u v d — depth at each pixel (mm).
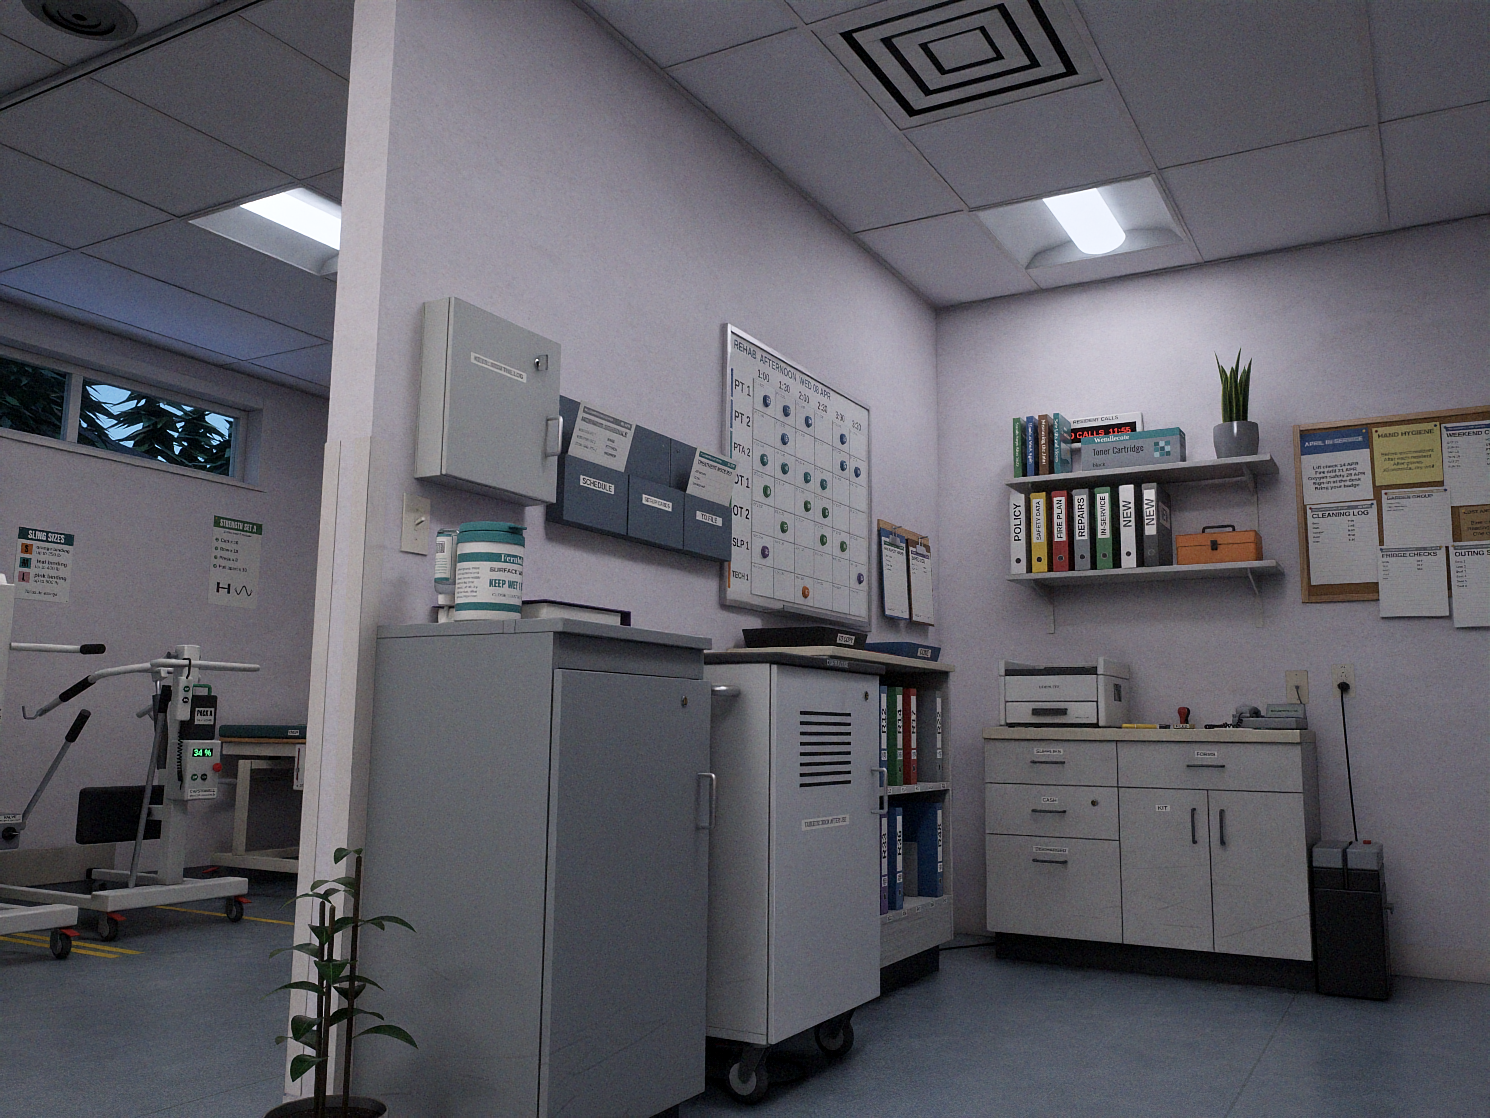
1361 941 3570
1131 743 3931
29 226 4314
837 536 4038
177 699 4418
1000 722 4245
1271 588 4267
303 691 6289
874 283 4482
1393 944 3942
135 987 3523
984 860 4644
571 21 2927
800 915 2554
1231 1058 2884
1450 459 4033
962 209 4073
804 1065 2781
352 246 2385
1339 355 4256
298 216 4235
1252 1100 2552
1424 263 4161
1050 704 4165
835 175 3848
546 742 2039
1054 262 4535
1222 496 4388
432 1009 2085
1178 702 4371
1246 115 3444
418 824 2155
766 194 3767
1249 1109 2490
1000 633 4729
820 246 4090
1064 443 4539
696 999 2344
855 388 4273
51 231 4356
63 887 5137
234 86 3352
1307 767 3819
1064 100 3375
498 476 2470
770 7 2959
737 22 3024
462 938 2073
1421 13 2952
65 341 5282
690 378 3307
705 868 2401
